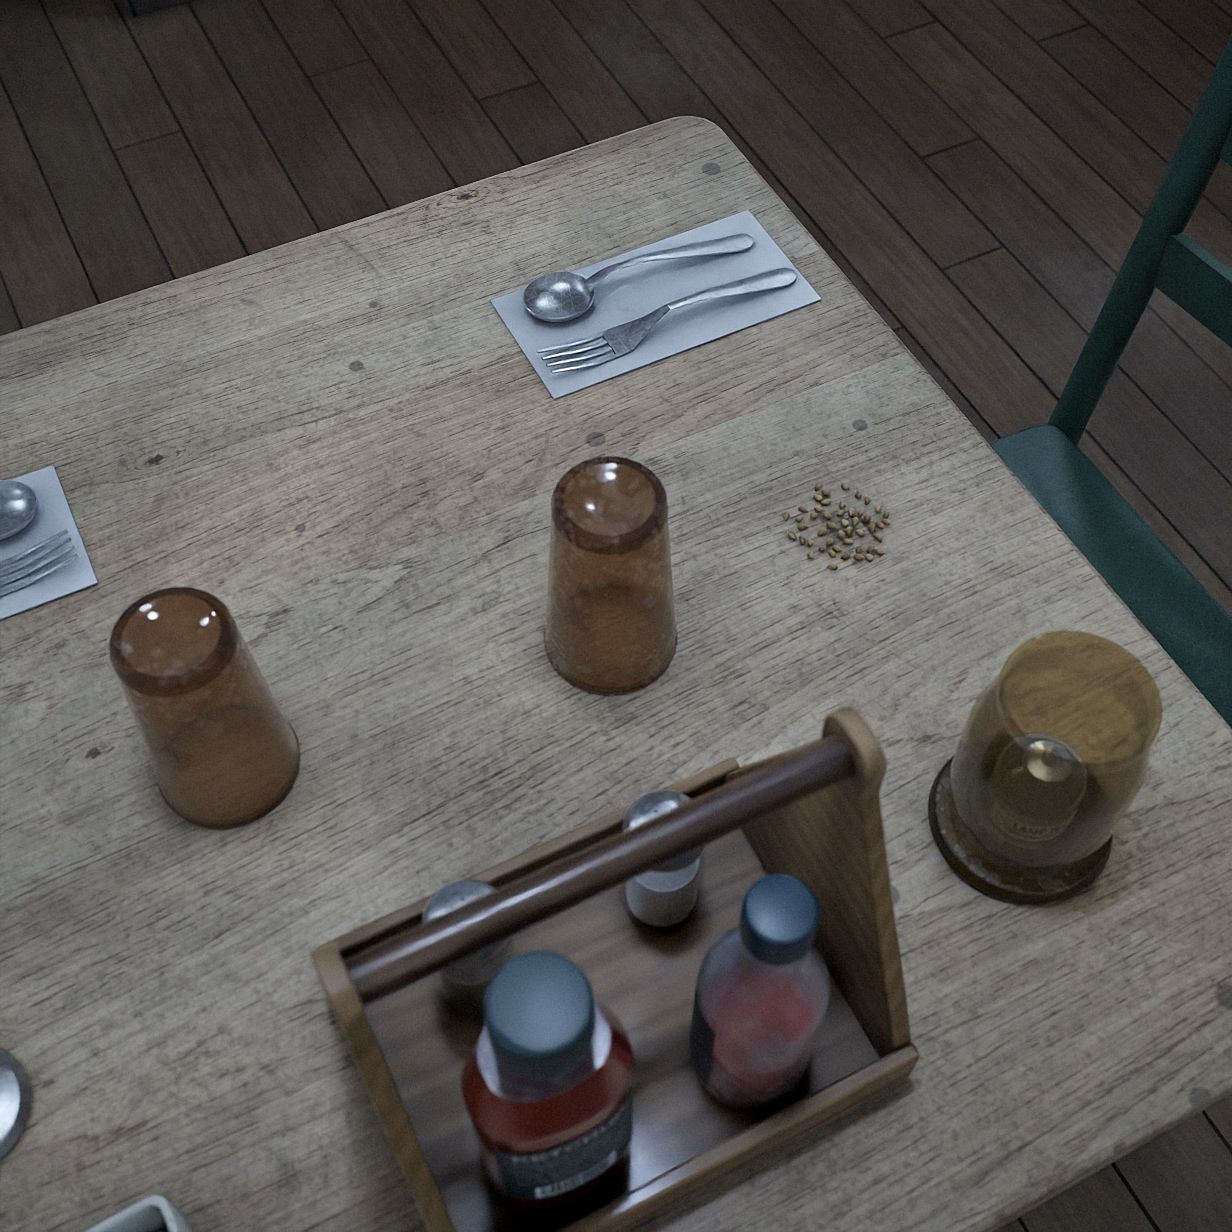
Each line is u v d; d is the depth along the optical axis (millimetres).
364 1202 673
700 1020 633
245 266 1018
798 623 852
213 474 914
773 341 979
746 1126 684
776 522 893
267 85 2329
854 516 896
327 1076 705
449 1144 680
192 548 882
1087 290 2072
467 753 804
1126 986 731
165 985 730
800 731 812
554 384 954
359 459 921
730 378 960
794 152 2239
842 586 867
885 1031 680
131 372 962
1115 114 2290
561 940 735
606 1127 586
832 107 2300
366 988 534
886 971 652
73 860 768
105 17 2428
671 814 571
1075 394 1297
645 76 2343
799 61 2365
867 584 867
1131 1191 1396
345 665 836
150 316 991
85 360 968
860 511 893
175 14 2433
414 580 869
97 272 2091
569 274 997
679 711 819
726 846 764
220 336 981
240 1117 695
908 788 792
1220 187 2194
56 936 745
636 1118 686
